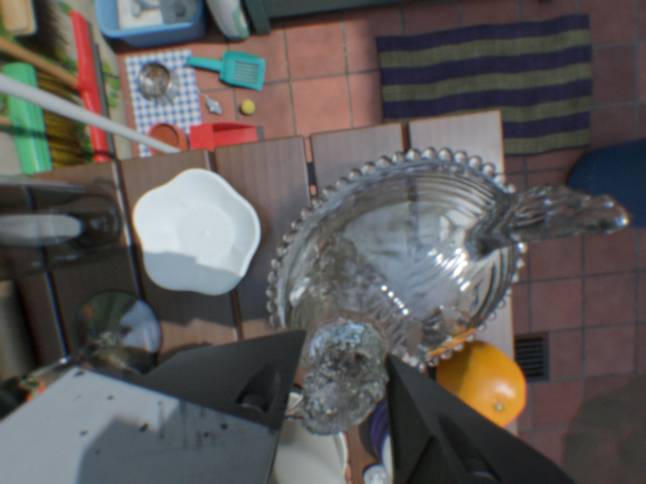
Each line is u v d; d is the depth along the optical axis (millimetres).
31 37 581
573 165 899
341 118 898
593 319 951
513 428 229
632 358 962
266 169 211
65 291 224
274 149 209
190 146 916
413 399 75
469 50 862
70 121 622
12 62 566
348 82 886
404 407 80
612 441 996
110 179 214
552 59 862
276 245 217
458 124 205
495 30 852
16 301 218
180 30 816
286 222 215
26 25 537
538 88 872
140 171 213
